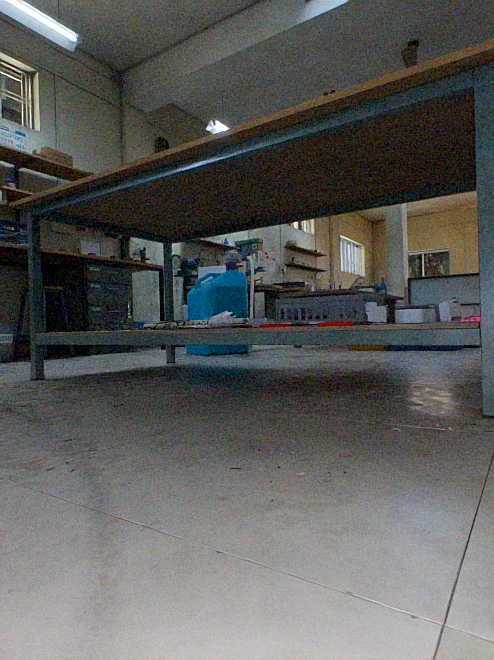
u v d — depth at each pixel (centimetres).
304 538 44.1
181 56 426.5
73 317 375.3
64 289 381.8
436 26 414.9
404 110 106.6
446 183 177.1
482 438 79.1
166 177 149.3
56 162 371.9
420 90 102.3
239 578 37.4
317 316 188.6
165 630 31.2
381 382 155.8
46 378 200.1
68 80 421.1
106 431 92.7
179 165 144.5
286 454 72.7
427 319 170.6
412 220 1160.1
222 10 386.0
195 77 428.0
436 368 196.1
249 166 152.0
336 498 53.9
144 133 494.0
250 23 381.6
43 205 188.3
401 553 40.7
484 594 34.3
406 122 121.7
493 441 77.0
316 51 447.8
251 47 384.2
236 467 66.7
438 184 178.1
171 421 100.8
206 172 156.8
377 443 77.8
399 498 53.3
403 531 44.9
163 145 530.5
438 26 414.9
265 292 715.2
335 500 53.3
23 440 87.0
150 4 376.4
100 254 435.7
